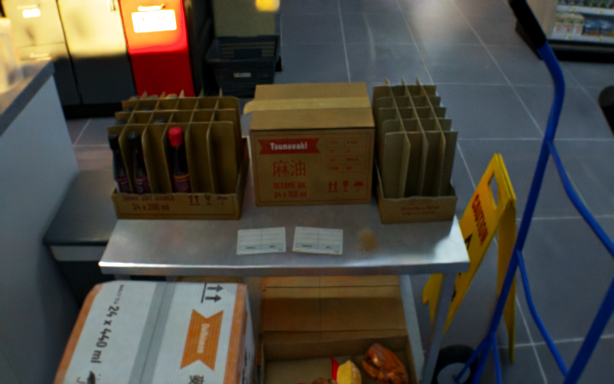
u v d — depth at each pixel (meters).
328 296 1.545
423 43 3.594
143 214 1.186
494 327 1.253
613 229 2.011
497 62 3.339
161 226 1.176
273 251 1.101
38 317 1.251
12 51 2.601
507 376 1.516
